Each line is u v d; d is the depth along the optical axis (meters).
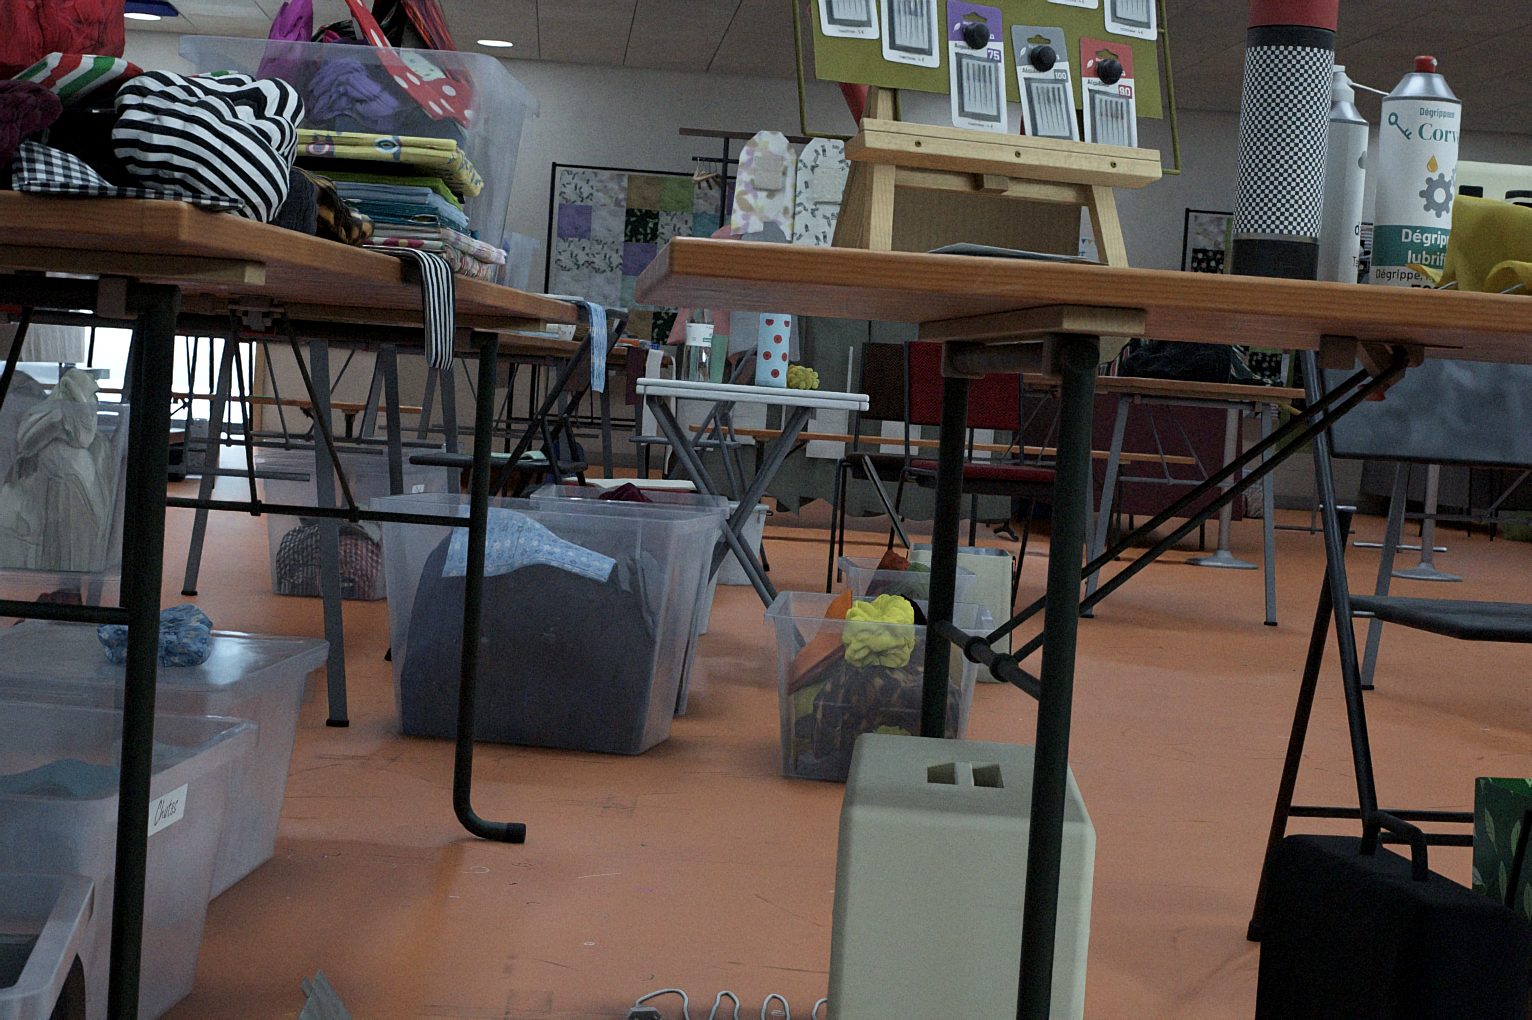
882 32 2.089
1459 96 17.604
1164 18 2.227
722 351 6.275
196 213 1.803
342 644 4.733
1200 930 3.390
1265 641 7.849
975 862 2.046
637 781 4.327
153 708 2.110
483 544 3.679
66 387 4.300
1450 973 2.057
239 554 8.587
